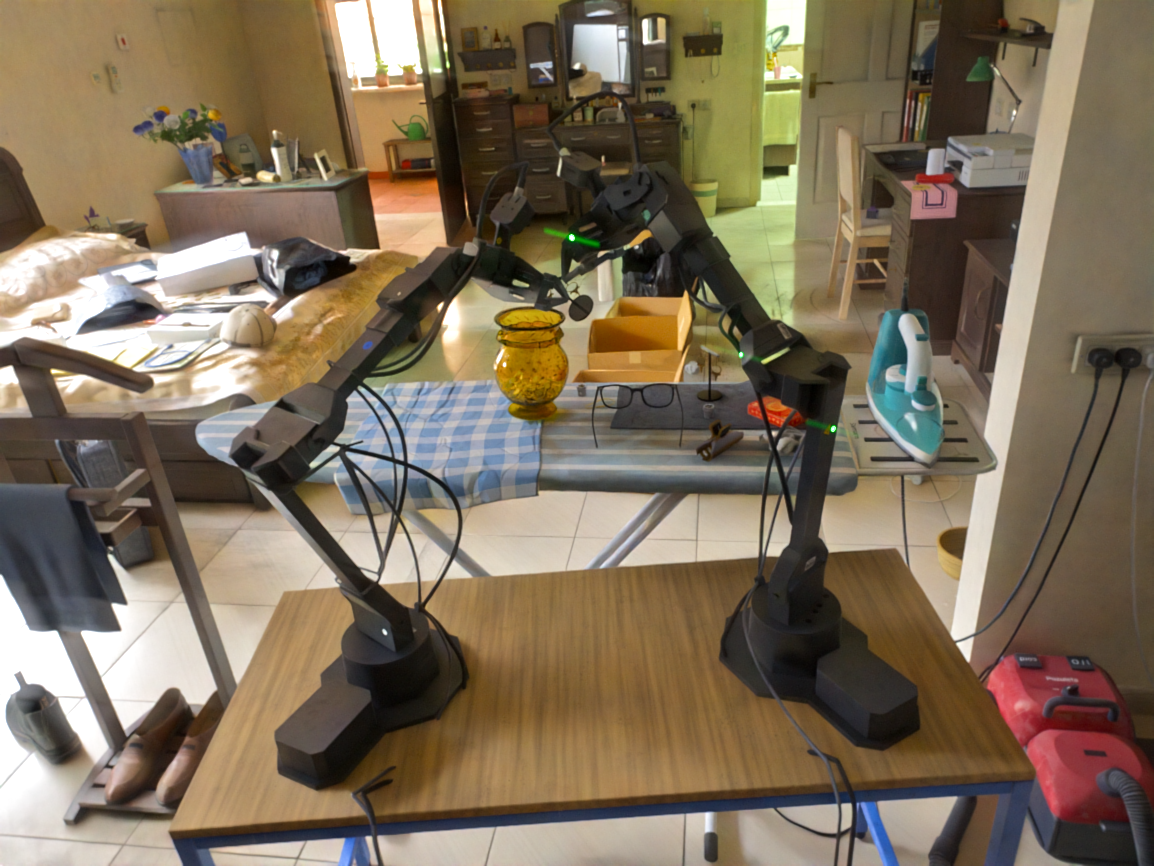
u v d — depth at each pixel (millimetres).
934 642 1203
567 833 1770
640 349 3783
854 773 1012
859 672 1086
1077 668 1796
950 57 4581
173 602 2595
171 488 3095
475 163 6693
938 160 3663
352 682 1150
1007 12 4408
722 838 1735
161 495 1637
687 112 6673
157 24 5820
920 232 3668
